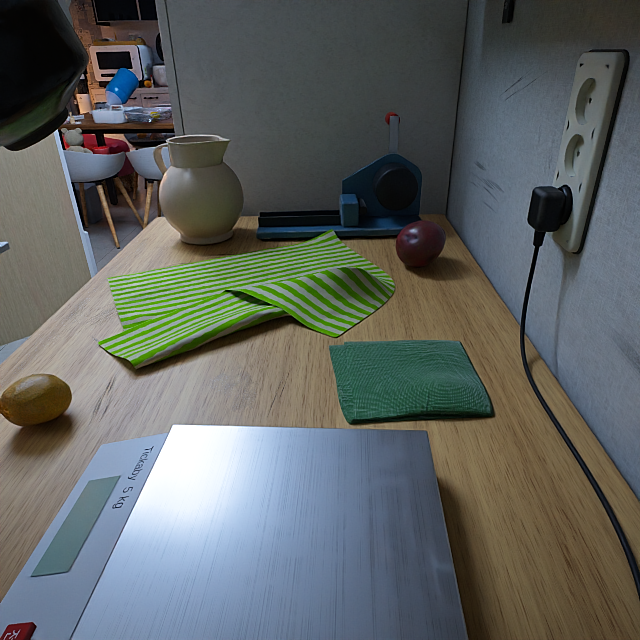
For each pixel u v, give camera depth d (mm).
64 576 288
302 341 565
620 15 408
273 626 246
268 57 905
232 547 286
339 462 343
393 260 777
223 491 322
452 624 245
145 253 825
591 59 435
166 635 243
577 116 464
